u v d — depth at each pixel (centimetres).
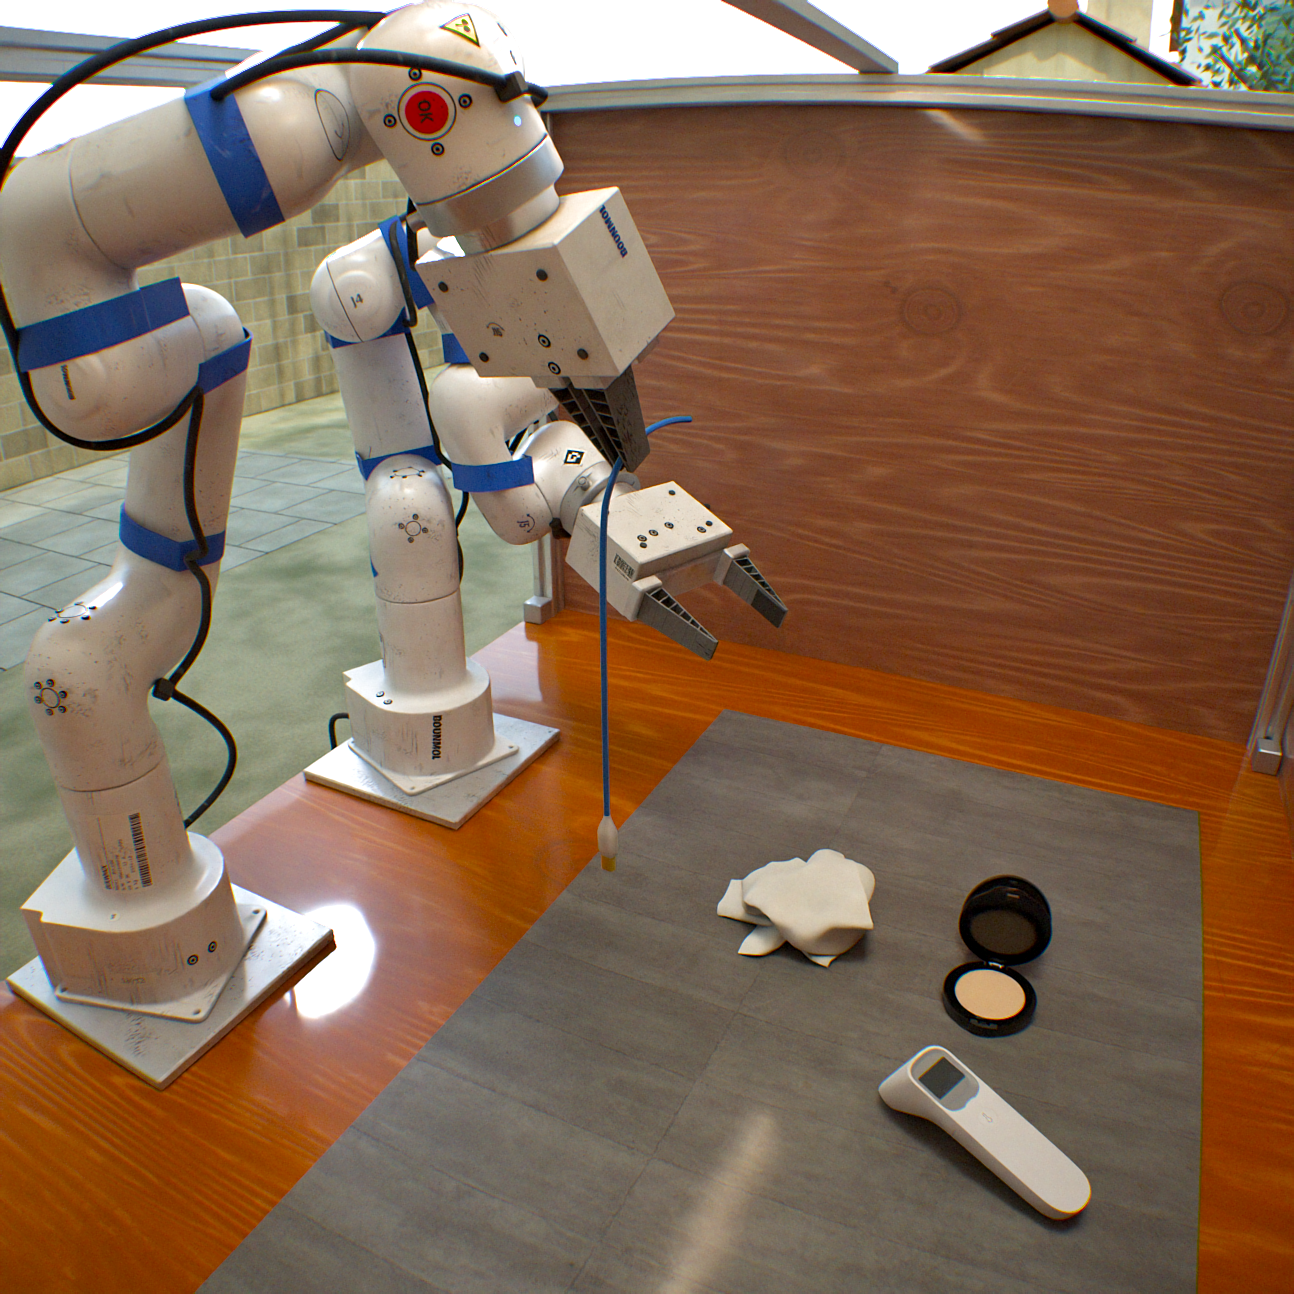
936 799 92.6
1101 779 95.3
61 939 62.7
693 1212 53.3
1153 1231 49.8
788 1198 54.0
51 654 56.0
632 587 79.0
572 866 84.0
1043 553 103.6
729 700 111.3
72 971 64.0
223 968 68.2
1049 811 90.3
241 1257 49.1
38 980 66.9
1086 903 77.8
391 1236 51.2
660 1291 48.5
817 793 93.9
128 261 47.7
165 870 64.5
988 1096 55.9
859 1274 49.1
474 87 41.9
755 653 122.4
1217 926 74.2
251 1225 51.2
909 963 72.4
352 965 72.2
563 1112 60.1
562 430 88.9
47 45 54.3
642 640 125.9
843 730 105.0
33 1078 59.6
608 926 76.8
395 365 92.0
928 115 91.3
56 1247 48.4
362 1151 56.7
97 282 47.8
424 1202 53.5
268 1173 54.7
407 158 44.1
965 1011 66.3
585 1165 56.4
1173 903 77.1
